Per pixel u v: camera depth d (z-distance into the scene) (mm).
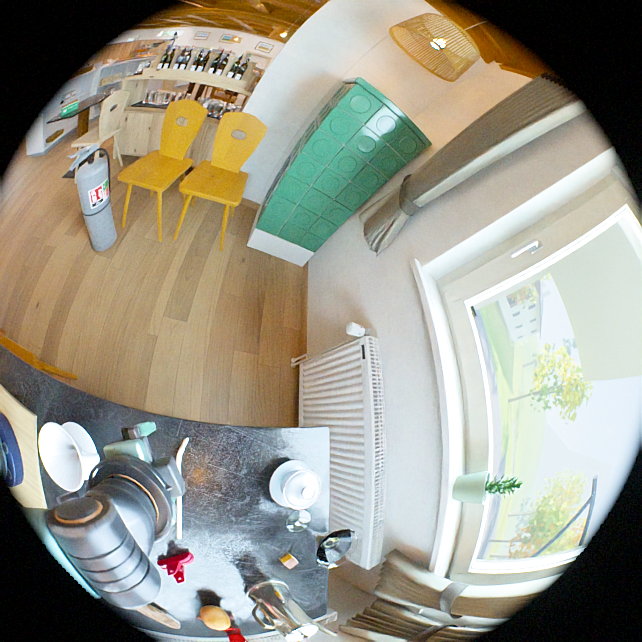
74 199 569
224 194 946
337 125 681
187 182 822
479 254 616
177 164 809
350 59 477
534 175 272
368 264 1027
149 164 687
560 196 224
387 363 793
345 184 1018
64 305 535
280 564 269
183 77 463
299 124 971
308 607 195
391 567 338
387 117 604
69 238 571
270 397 1191
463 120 496
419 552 353
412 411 636
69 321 552
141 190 1021
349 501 617
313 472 376
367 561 407
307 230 1376
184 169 838
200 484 289
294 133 1038
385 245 899
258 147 1119
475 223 530
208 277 1213
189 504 253
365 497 561
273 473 368
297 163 892
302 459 436
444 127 616
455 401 543
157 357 881
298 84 674
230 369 1112
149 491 75
